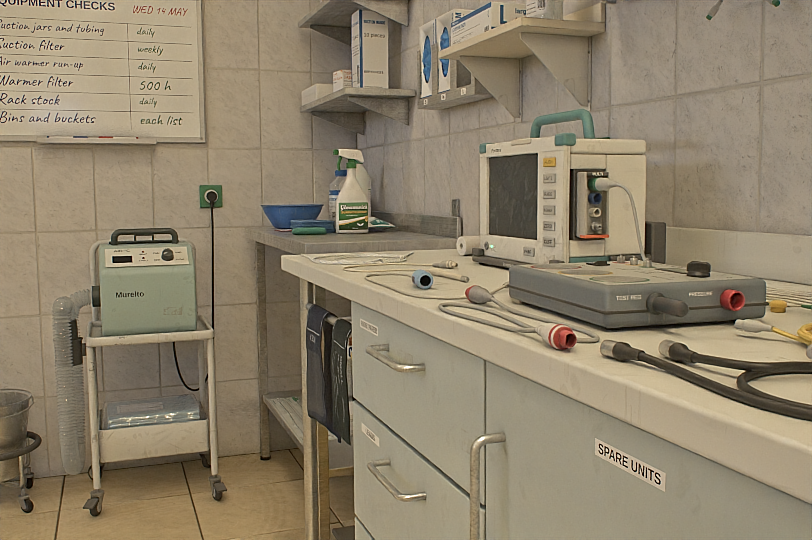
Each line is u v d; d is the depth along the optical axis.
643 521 0.606
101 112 2.900
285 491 2.812
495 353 0.793
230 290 3.135
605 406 0.618
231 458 3.163
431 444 1.011
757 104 1.252
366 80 2.689
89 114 2.887
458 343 0.877
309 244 2.165
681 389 0.565
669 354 0.655
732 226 1.314
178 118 2.994
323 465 2.264
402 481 1.121
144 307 2.636
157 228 2.781
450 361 0.943
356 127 3.134
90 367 2.569
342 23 3.020
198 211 3.066
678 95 1.427
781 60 1.203
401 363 1.104
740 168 1.292
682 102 1.415
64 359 2.583
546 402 0.737
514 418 0.797
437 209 2.490
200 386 3.006
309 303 1.744
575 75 1.672
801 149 1.176
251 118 3.104
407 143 2.713
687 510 0.559
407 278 1.284
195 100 3.010
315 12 2.836
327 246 2.182
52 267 2.906
